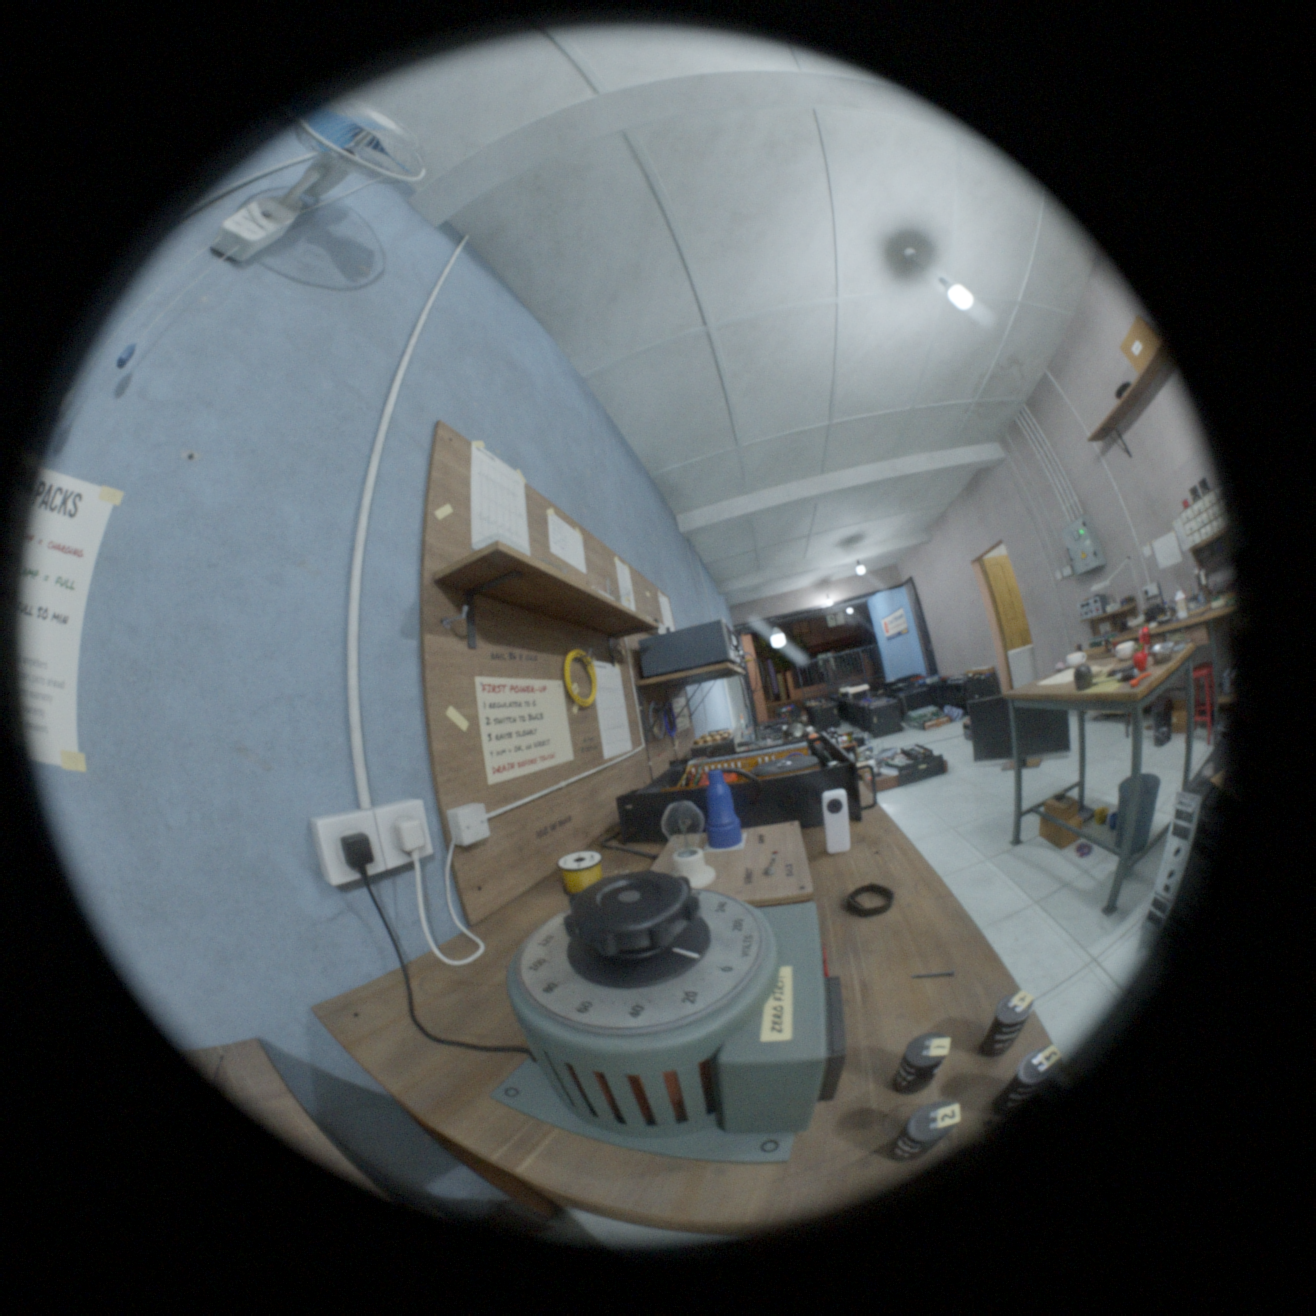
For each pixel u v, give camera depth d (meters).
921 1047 0.074
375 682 0.468
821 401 2.150
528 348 1.219
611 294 1.293
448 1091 0.113
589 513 1.452
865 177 0.424
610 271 1.156
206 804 0.182
